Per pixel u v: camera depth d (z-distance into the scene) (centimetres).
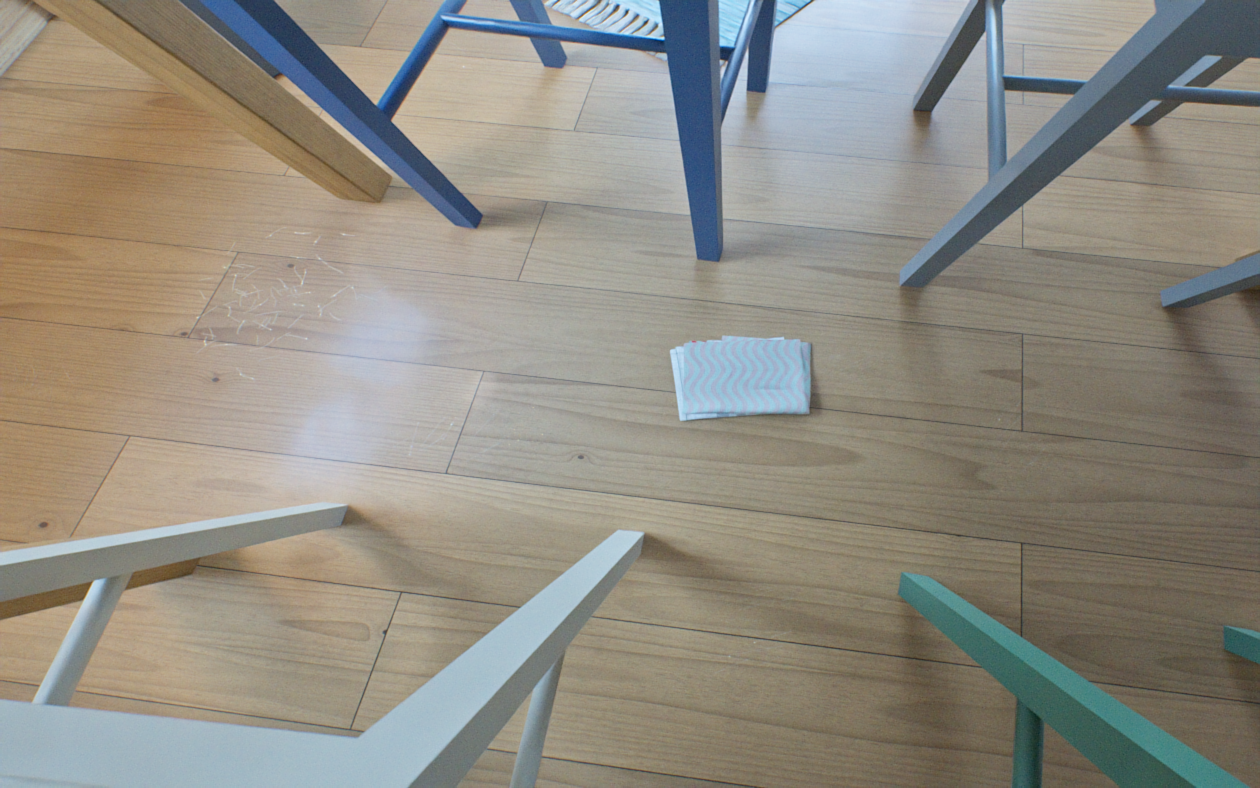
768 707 49.5
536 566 53.8
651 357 61.6
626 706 49.5
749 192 69.5
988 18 53.1
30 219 68.2
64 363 61.4
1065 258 66.1
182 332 62.7
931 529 55.0
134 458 57.6
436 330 62.8
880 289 64.6
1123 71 29.1
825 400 59.8
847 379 60.6
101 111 74.3
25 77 76.5
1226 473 56.9
